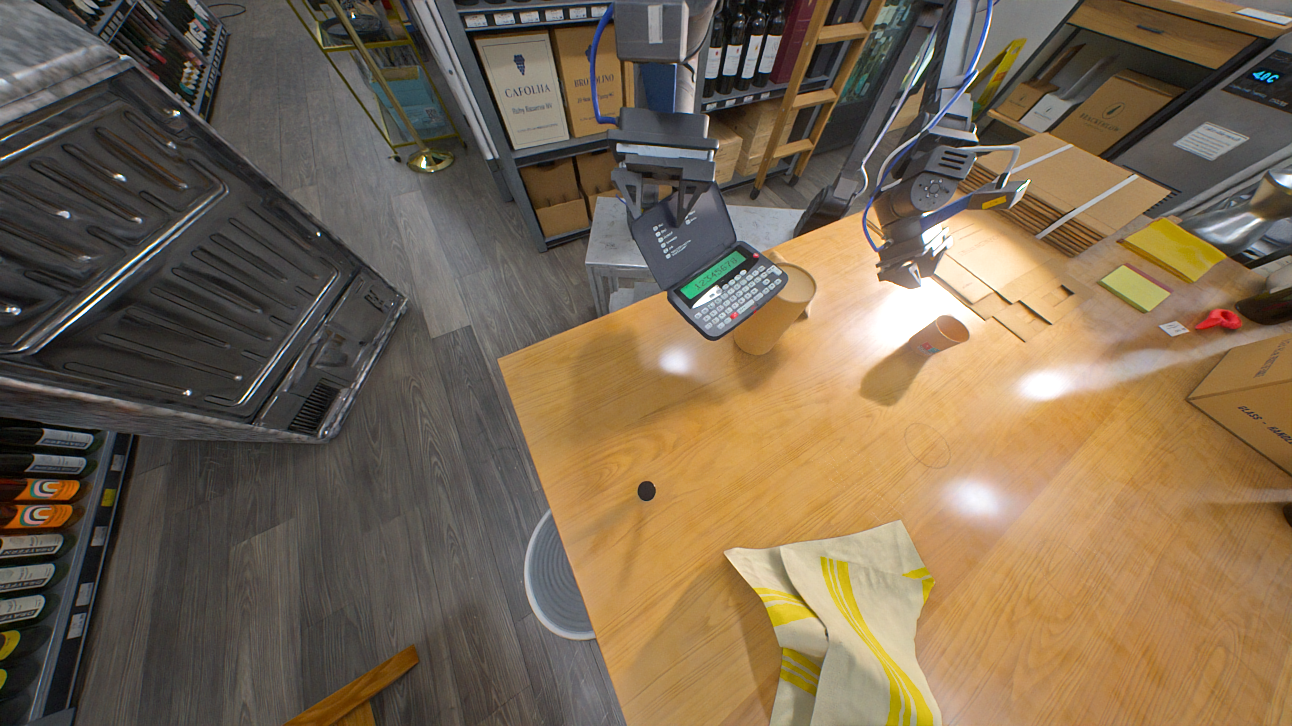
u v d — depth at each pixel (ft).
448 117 6.242
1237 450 1.573
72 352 1.925
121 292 2.093
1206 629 1.180
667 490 1.299
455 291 4.825
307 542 3.118
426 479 3.476
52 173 1.848
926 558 1.237
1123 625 1.168
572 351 1.604
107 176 2.030
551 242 5.295
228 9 9.842
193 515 3.167
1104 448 1.529
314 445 3.576
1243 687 1.100
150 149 2.187
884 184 7.219
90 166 1.961
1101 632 1.153
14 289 1.742
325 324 3.433
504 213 5.820
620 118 0.803
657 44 0.527
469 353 4.302
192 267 2.411
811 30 4.225
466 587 3.023
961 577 1.212
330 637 2.783
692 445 1.401
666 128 0.807
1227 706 1.071
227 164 2.581
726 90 4.764
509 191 5.858
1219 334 1.982
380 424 3.743
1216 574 1.278
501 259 5.228
